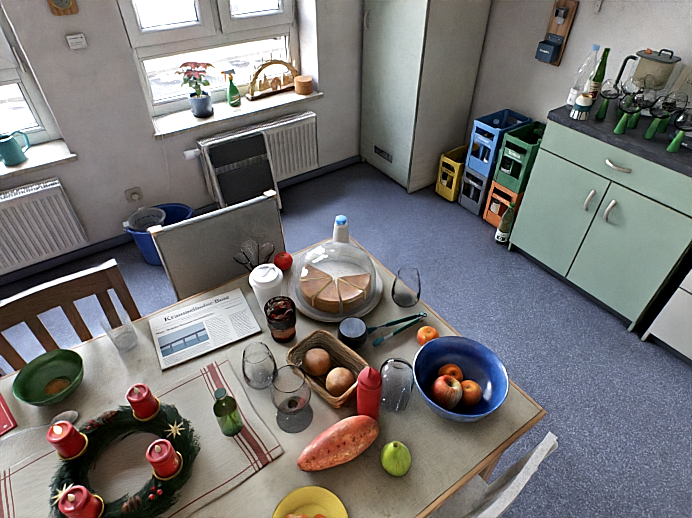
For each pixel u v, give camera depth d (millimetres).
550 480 1672
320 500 923
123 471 974
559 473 1692
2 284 2448
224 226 1439
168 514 908
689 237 1802
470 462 994
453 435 1042
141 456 999
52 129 2382
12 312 1136
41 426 1038
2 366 2048
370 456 1003
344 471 978
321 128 3139
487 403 1072
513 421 1069
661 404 1915
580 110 1993
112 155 2417
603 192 2032
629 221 1983
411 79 2667
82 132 2269
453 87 2827
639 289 2066
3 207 2136
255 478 966
